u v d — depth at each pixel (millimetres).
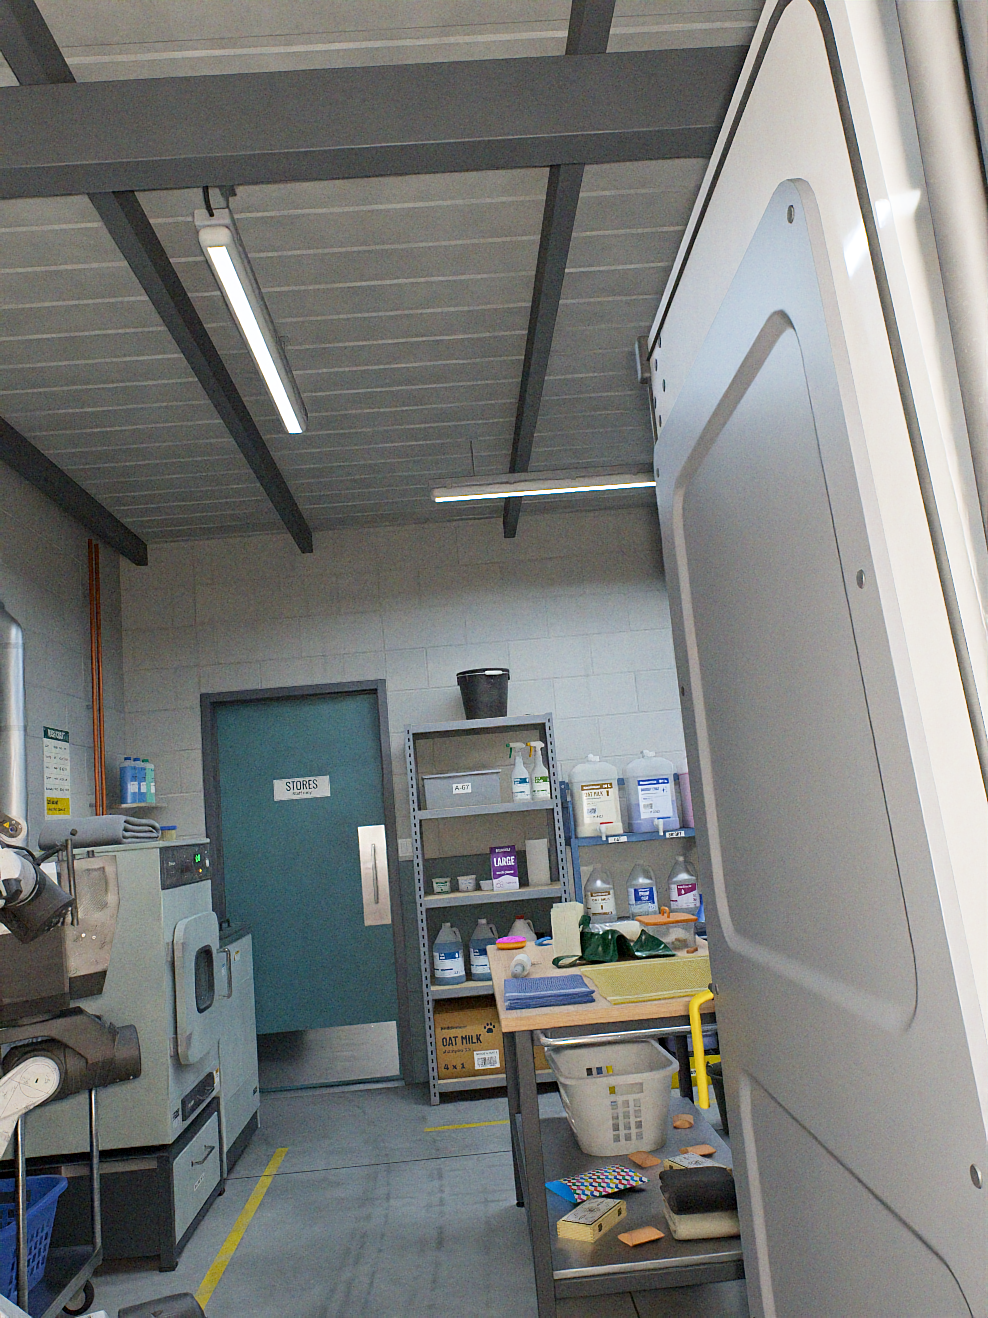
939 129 380
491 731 5677
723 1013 1305
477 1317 2807
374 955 5584
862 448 738
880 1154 796
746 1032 1193
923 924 682
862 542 731
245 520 5511
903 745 690
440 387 4041
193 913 3851
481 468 5024
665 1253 2391
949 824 659
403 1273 3123
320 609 5761
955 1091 655
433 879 5383
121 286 3118
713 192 1083
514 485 4562
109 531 5141
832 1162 948
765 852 1087
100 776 5173
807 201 795
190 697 5665
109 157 2084
